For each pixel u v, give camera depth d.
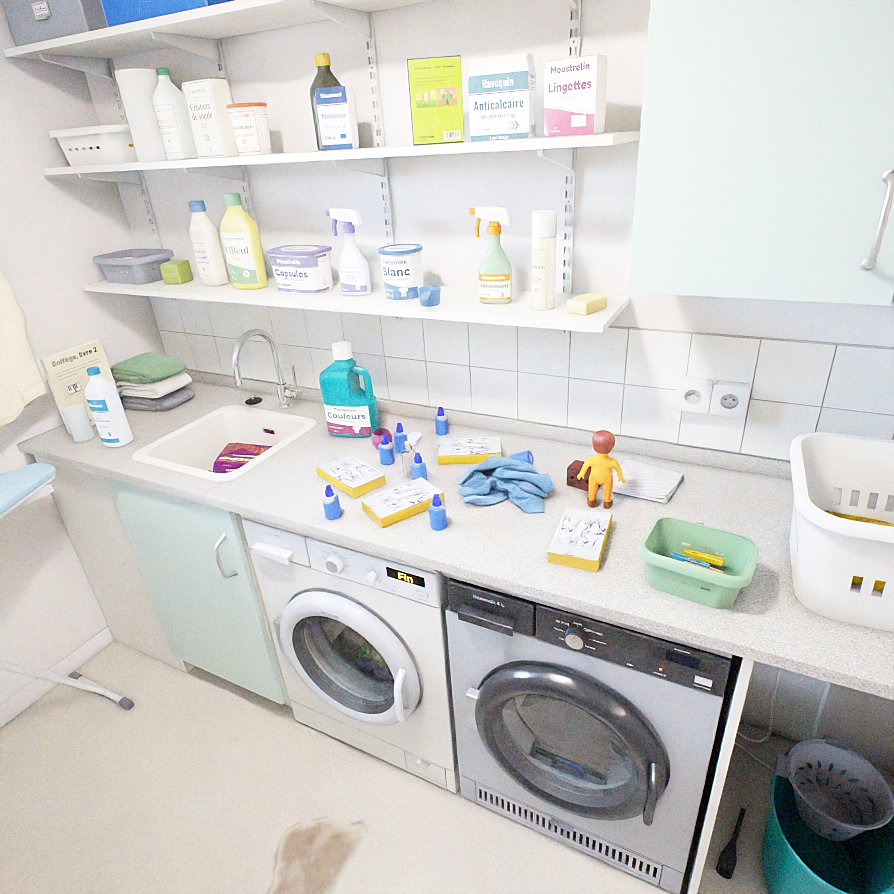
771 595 1.132
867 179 0.903
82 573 2.233
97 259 1.983
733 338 1.405
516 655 1.354
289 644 1.701
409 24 1.434
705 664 1.120
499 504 1.463
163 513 1.747
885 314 1.257
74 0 1.547
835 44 0.854
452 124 1.317
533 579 1.212
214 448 2.066
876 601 1.017
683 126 0.979
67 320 2.035
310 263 1.642
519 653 1.346
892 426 1.336
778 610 1.097
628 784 1.336
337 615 1.525
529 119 1.247
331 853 1.623
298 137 1.703
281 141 1.734
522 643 1.328
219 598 1.817
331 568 1.485
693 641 1.073
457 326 1.729
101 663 2.285
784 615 1.085
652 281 1.107
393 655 1.501
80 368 1.977
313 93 1.505
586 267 1.496
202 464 2.028
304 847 1.641
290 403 2.087
